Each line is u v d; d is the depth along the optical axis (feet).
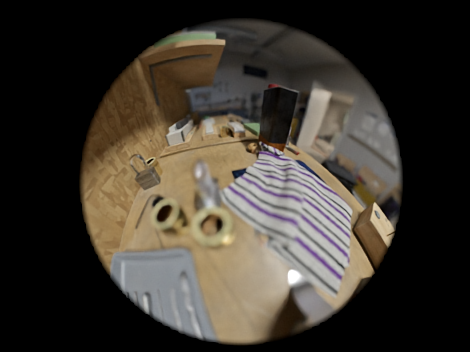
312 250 0.296
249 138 1.234
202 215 0.296
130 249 0.230
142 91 0.431
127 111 0.336
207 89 7.054
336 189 0.585
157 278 0.186
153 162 0.555
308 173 0.654
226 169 0.714
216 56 0.609
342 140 5.411
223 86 7.302
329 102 9.844
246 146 1.029
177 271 0.233
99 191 0.176
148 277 0.174
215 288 0.217
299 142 8.339
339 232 0.327
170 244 0.315
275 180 0.582
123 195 0.355
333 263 0.228
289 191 0.472
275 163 0.740
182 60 0.517
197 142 1.136
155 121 0.791
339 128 10.293
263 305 0.170
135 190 0.483
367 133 3.035
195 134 1.428
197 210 0.460
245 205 0.485
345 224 0.352
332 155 6.868
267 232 0.370
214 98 8.018
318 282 0.190
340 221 0.372
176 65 0.592
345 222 0.361
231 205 0.474
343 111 8.298
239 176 0.657
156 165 0.584
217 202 0.376
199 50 0.426
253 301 0.184
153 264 0.222
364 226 0.254
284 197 0.467
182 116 1.938
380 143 2.244
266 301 0.181
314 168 0.786
